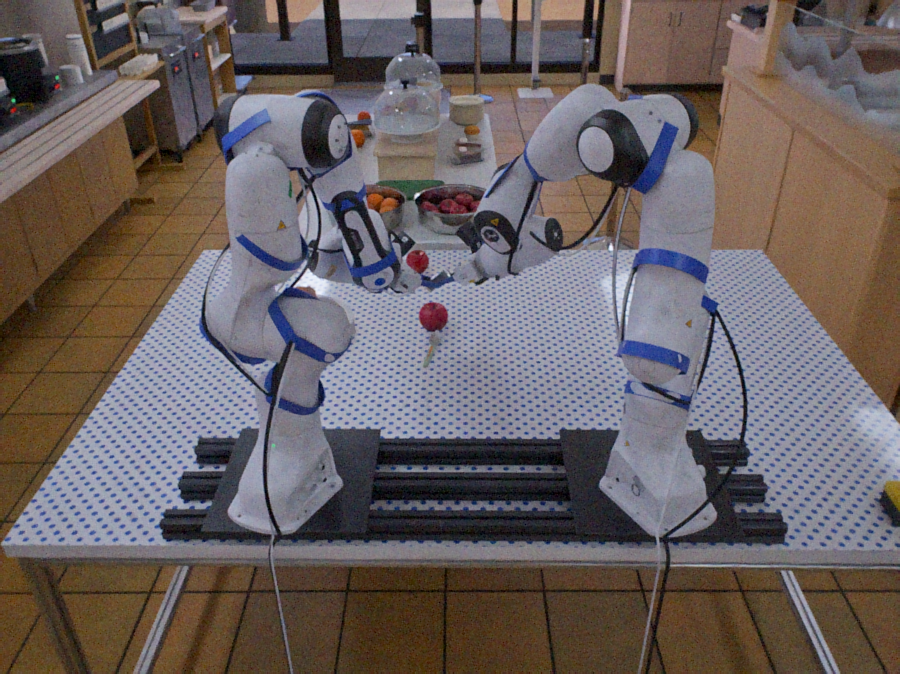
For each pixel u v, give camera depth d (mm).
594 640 2253
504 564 1419
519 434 1656
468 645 2242
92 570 2498
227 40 7061
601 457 1519
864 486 1509
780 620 2309
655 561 1408
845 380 1820
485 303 2158
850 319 2790
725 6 7276
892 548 1372
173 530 1400
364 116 3629
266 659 2209
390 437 1651
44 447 3035
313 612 2347
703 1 7253
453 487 1464
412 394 1786
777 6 3648
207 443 1583
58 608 1515
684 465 1358
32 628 2312
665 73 7594
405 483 1468
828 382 1813
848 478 1529
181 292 2231
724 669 2170
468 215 2509
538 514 1394
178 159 5947
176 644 2255
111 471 1566
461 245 2520
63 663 1591
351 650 2231
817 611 2336
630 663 2188
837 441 1628
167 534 1396
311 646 2244
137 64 5131
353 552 1395
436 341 1971
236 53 9583
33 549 1404
